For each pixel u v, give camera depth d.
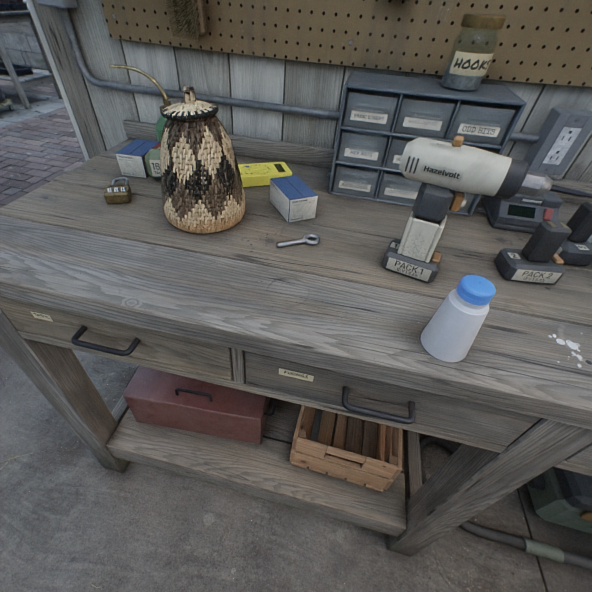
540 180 0.413
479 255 0.619
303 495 0.918
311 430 1.042
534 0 0.613
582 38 0.631
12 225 0.602
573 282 0.574
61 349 0.748
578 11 0.610
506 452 0.526
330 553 0.998
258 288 0.517
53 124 3.548
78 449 1.174
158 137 0.836
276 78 0.800
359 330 0.466
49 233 0.592
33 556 0.962
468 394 0.428
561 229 0.511
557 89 0.703
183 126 0.520
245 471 0.955
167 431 1.026
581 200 0.793
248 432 0.967
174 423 1.006
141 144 0.788
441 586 0.962
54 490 1.080
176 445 0.997
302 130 0.864
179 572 0.949
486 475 0.586
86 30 0.830
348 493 0.928
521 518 1.099
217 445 1.004
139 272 0.529
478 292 0.370
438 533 0.823
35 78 3.837
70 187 0.719
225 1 0.710
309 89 0.800
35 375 0.745
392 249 0.556
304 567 0.971
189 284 0.515
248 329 0.455
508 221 0.678
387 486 0.898
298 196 0.640
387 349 0.444
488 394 0.419
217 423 0.960
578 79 0.668
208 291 0.506
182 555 0.976
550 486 1.044
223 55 0.795
